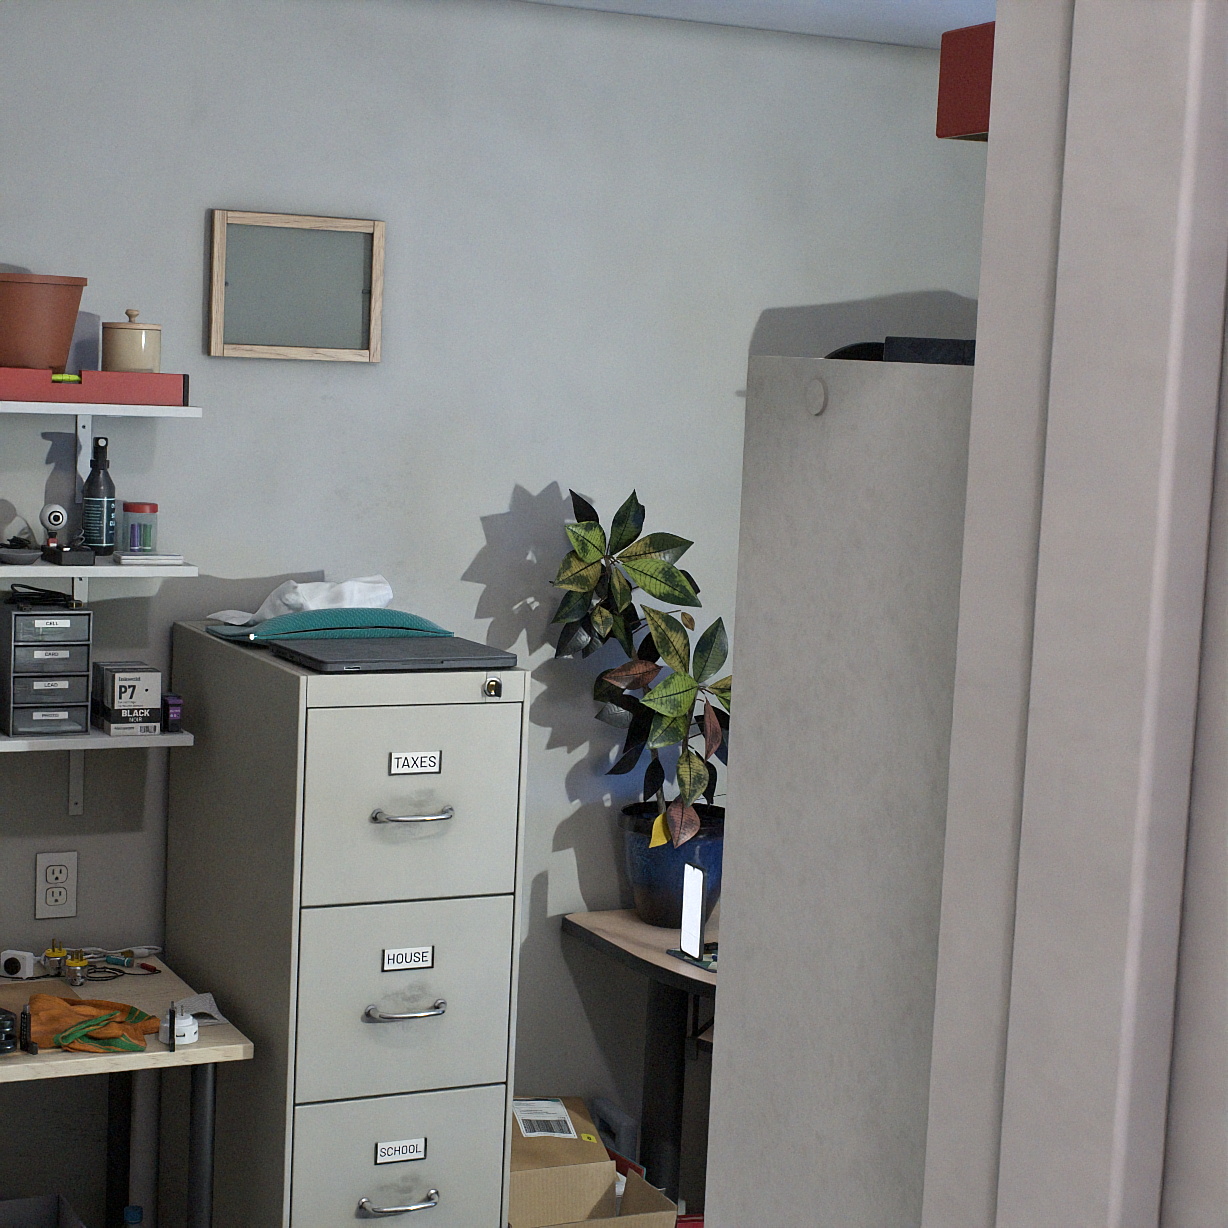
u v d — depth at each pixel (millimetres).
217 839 3965
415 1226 3785
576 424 4511
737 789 801
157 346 3973
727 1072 809
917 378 704
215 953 3980
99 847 4195
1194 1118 400
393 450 4354
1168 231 387
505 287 4415
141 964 4100
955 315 4861
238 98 4151
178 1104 4179
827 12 4314
